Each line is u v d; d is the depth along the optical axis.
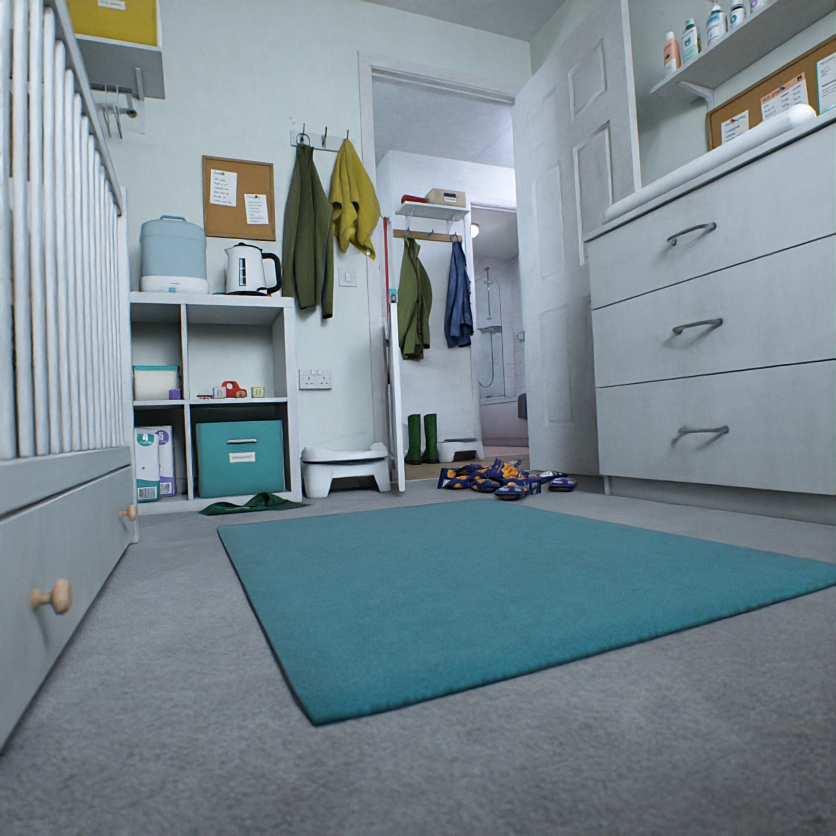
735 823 0.335
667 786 0.375
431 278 4.190
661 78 2.151
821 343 1.165
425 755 0.429
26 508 0.534
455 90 2.831
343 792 0.388
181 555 1.208
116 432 1.224
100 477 0.955
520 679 0.552
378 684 0.534
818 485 1.182
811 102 1.611
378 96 3.412
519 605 0.749
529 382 2.955
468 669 0.558
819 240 1.158
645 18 2.207
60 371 0.737
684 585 0.796
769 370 1.279
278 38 2.460
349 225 2.417
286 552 1.151
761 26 1.610
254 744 0.454
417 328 3.985
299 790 0.392
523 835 0.338
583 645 0.603
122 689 0.563
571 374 2.575
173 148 2.284
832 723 0.436
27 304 0.568
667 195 1.519
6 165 0.508
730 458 1.385
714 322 1.391
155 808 0.376
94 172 1.000
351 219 2.416
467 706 0.503
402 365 4.083
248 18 2.412
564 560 0.979
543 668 0.567
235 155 2.378
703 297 1.440
